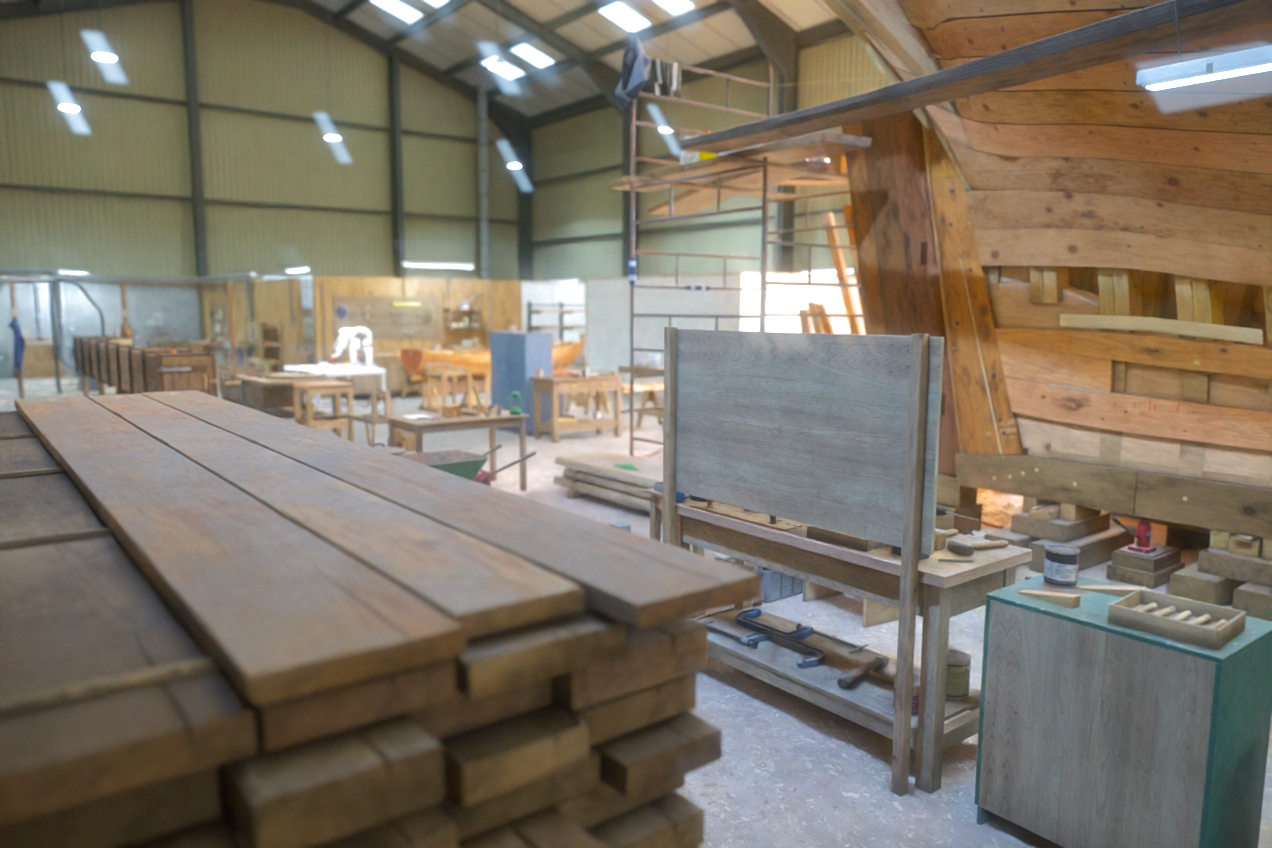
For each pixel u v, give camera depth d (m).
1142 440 5.913
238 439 3.404
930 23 6.034
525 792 1.633
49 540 2.142
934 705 3.315
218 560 1.782
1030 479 6.498
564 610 1.607
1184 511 5.701
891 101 5.301
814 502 3.628
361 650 1.318
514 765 1.560
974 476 6.851
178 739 1.208
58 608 1.688
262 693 1.235
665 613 1.565
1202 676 2.550
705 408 4.105
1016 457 6.570
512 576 1.684
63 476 2.993
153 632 1.566
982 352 6.721
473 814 1.569
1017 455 6.564
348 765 1.282
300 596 1.563
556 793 1.677
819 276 17.621
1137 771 2.713
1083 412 6.155
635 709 1.786
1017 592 3.083
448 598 1.555
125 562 1.992
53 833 1.183
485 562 1.776
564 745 1.623
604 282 19.702
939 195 6.907
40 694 1.269
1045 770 2.947
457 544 1.910
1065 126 5.413
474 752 1.544
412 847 1.448
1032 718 2.969
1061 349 6.222
